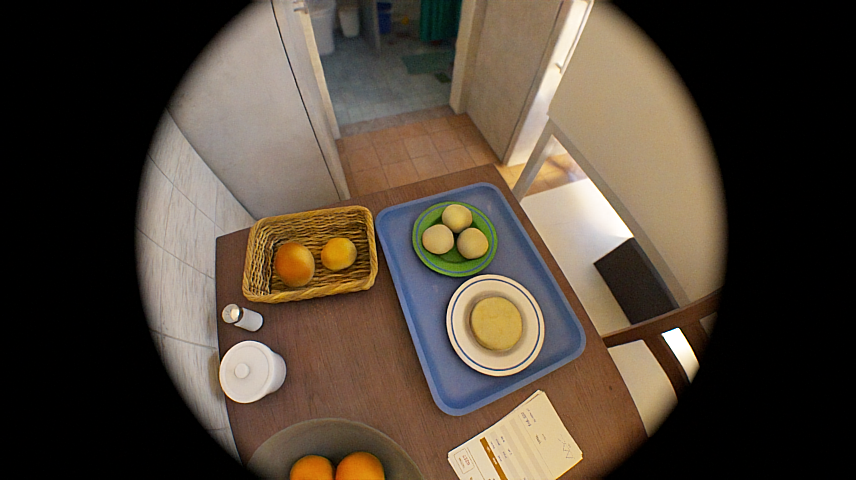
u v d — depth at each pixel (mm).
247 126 552
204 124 500
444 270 526
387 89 2084
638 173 598
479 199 640
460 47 1593
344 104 1960
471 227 593
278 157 658
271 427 389
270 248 533
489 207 630
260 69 464
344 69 2215
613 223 1276
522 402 436
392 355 463
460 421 417
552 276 530
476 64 1601
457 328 474
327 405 415
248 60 439
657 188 561
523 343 469
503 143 1614
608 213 1305
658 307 876
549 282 528
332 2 1996
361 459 335
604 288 1100
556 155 1826
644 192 597
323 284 510
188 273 424
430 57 2382
